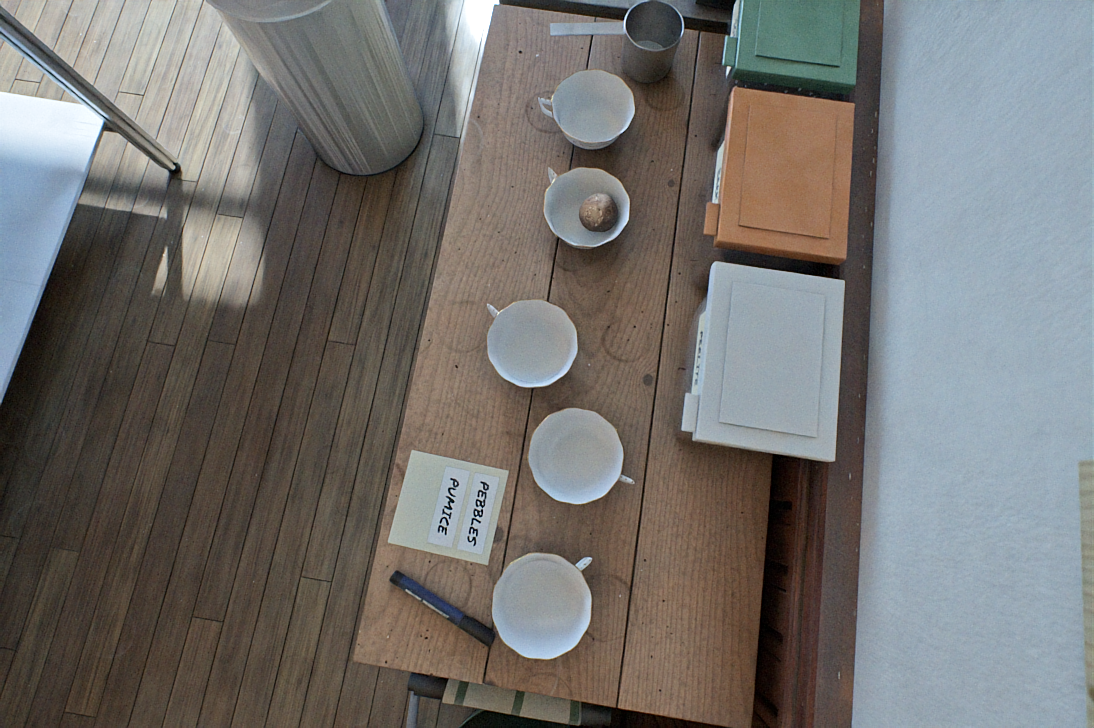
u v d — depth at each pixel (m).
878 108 0.597
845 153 0.549
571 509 0.629
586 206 0.662
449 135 1.622
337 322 1.506
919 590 0.418
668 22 0.713
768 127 0.553
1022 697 0.319
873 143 0.589
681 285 0.683
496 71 0.745
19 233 1.310
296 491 1.415
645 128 0.727
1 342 1.256
